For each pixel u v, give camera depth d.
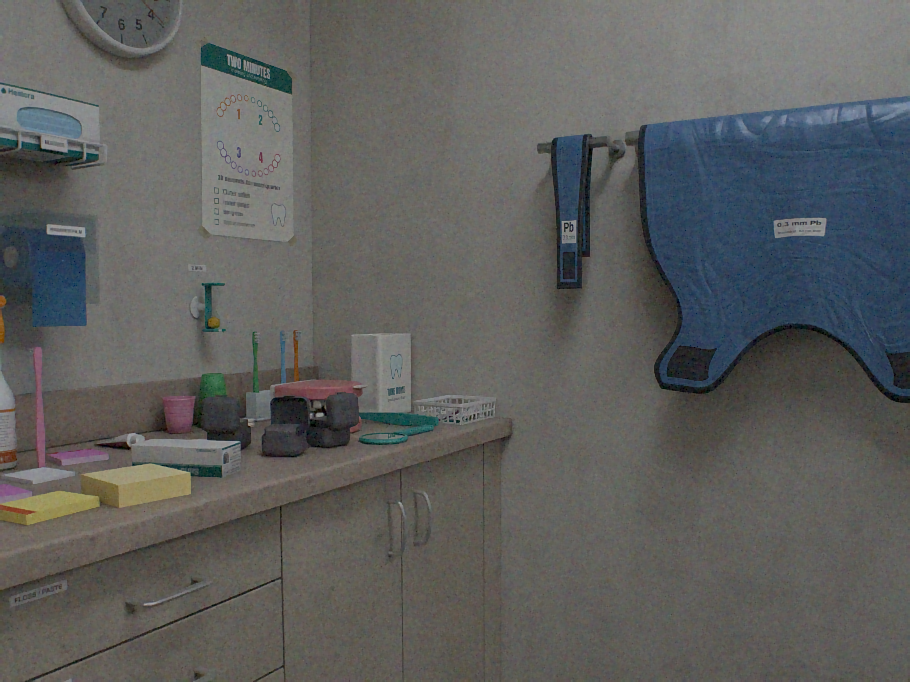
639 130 1.527
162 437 1.548
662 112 1.608
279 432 1.335
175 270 1.694
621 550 1.690
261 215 1.910
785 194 1.393
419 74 1.890
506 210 1.792
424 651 1.553
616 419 1.685
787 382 1.512
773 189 1.403
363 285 1.996
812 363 1.488
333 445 1.429
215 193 1.783
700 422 1.597
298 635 1.234
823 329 1.365
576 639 1.750
